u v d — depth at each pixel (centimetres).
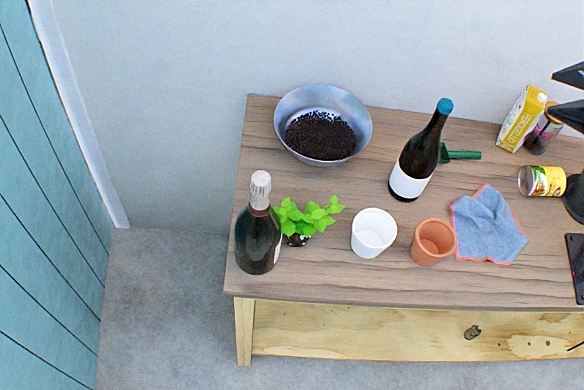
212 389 172.2
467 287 107.9
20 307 108.1
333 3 102.8
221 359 177.8
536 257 113.0
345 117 122.6
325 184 117.4
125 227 197.9
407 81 122.4
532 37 105.0
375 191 117.7
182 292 188.6
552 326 170.2
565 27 100.6
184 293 188.5
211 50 116.5
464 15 102.3
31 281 115.7
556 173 116.3
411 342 164.2
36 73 113.2
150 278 190.0
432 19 104.4
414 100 128.4
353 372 179.5
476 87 122.0
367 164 121.1
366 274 107.5
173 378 172.6
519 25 102.5
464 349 164.1
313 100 122.0
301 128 121.8
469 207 116.0
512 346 165.6
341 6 103.4
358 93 127.6
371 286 106.3
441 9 101.6
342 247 110.1
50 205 129.3
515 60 112.2
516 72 115.7
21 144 108.2
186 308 185.8
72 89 126.8
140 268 191.5
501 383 180.5
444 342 164.9
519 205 119.7
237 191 114.5
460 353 163.4
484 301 106.6
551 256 113.5
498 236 114.6
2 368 95.4
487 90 122.6
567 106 71.6
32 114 113.4
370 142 124.4
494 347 165.1
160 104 134.3
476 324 168.8
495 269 110.6
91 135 144.9
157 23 109.0
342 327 165.0
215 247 198.7
